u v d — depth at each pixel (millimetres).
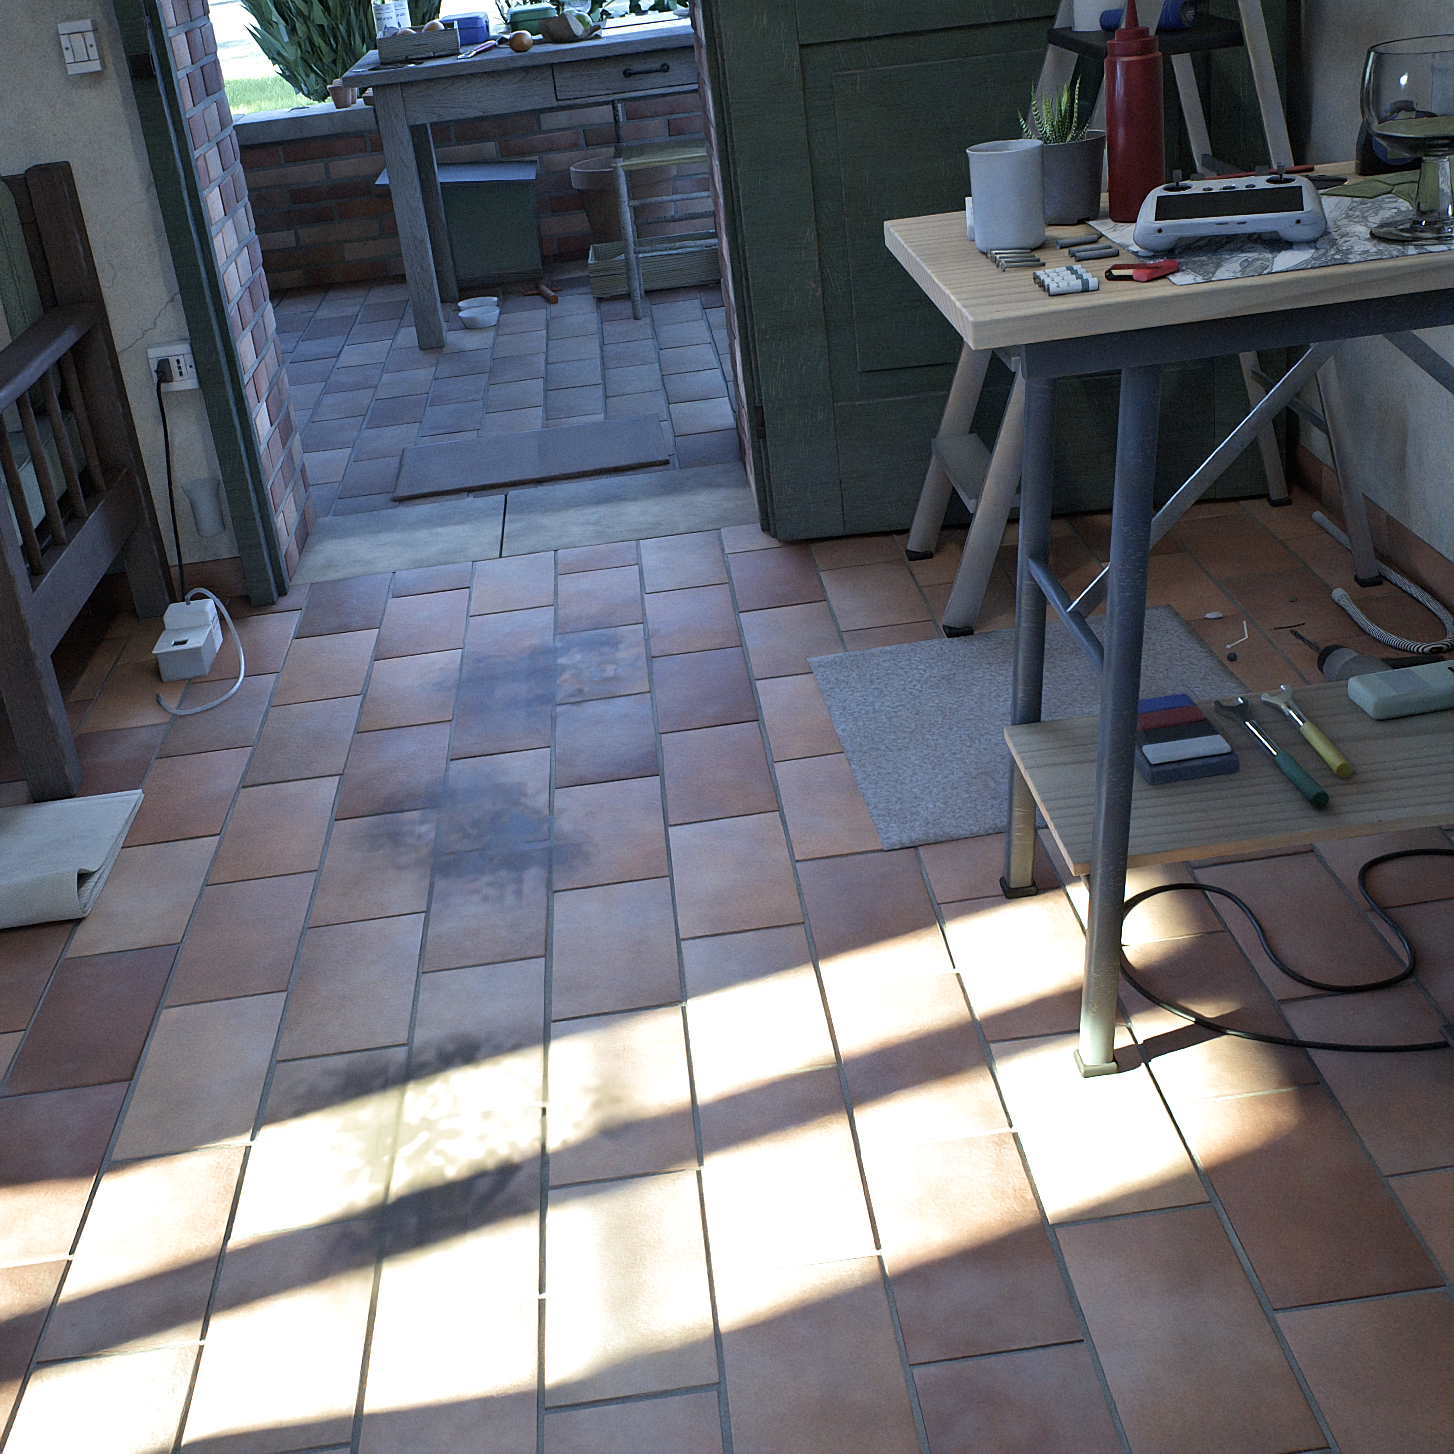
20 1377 1766
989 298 1696
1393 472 3150
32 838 2779
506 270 6214
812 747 2800
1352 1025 2029
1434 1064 1952
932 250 1915
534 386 4950
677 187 6567
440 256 6019
